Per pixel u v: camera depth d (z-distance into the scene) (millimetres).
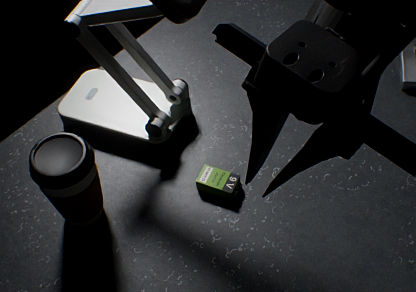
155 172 669
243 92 738
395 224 601
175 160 678
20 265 606
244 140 688
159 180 661
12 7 2197
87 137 711
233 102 729
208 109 725
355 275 569
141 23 2074
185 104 696
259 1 853
